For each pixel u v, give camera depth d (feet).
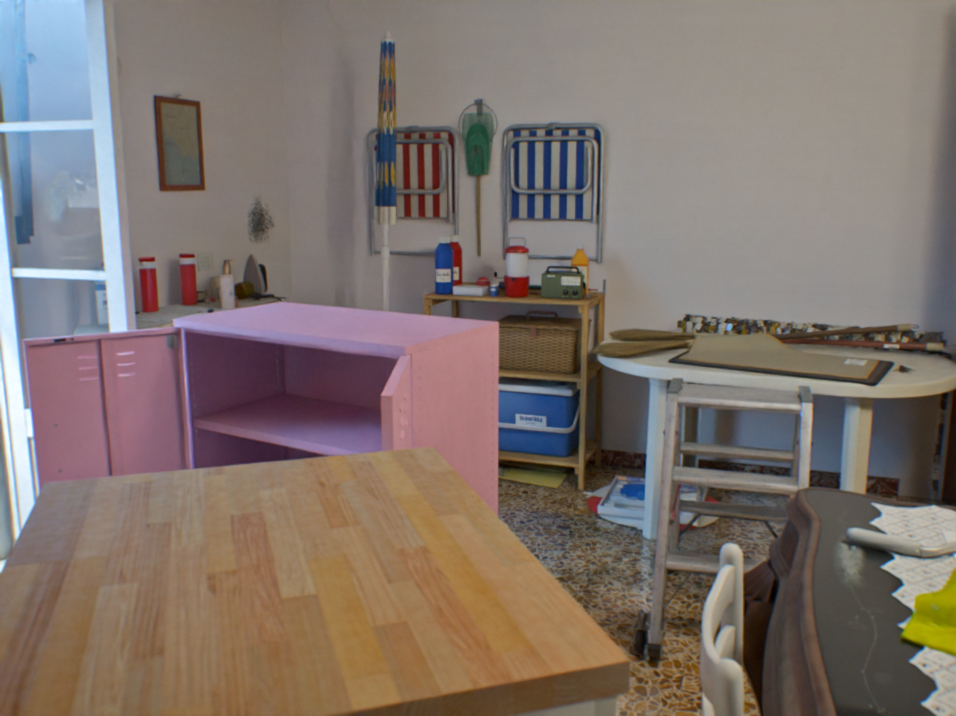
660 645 8.365
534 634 3.021
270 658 2.867
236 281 14.239
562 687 2.797
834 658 3.656
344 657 2.874
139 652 2.901
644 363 10.963
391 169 13.543
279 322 7.716
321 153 15.185
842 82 12.259
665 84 13.065
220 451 8.557
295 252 15.717
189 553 3.684
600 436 14.293
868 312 12.694
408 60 14.346
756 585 5.681
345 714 2.578
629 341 12.523
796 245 12.859
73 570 3.518
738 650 4.641
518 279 13.137
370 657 2.874
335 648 2.930
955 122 11.880
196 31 12.877
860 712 3.278
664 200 13.380
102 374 7.693
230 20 13.630
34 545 3.761
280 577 3.460
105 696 2.649
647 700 7.841
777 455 9.256
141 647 2.932
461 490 4.446
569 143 13.531
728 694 3.427
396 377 5.862
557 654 2.892
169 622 3.101
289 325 7.551
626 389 14.124
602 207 13.640
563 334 13.124
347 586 3.383
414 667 2.814
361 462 4.894
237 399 8.681
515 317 14.045
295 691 2.679
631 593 9.904
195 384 8.206
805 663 3.711
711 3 12.644
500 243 14.390
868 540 4.747
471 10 13.844
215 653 2.896
